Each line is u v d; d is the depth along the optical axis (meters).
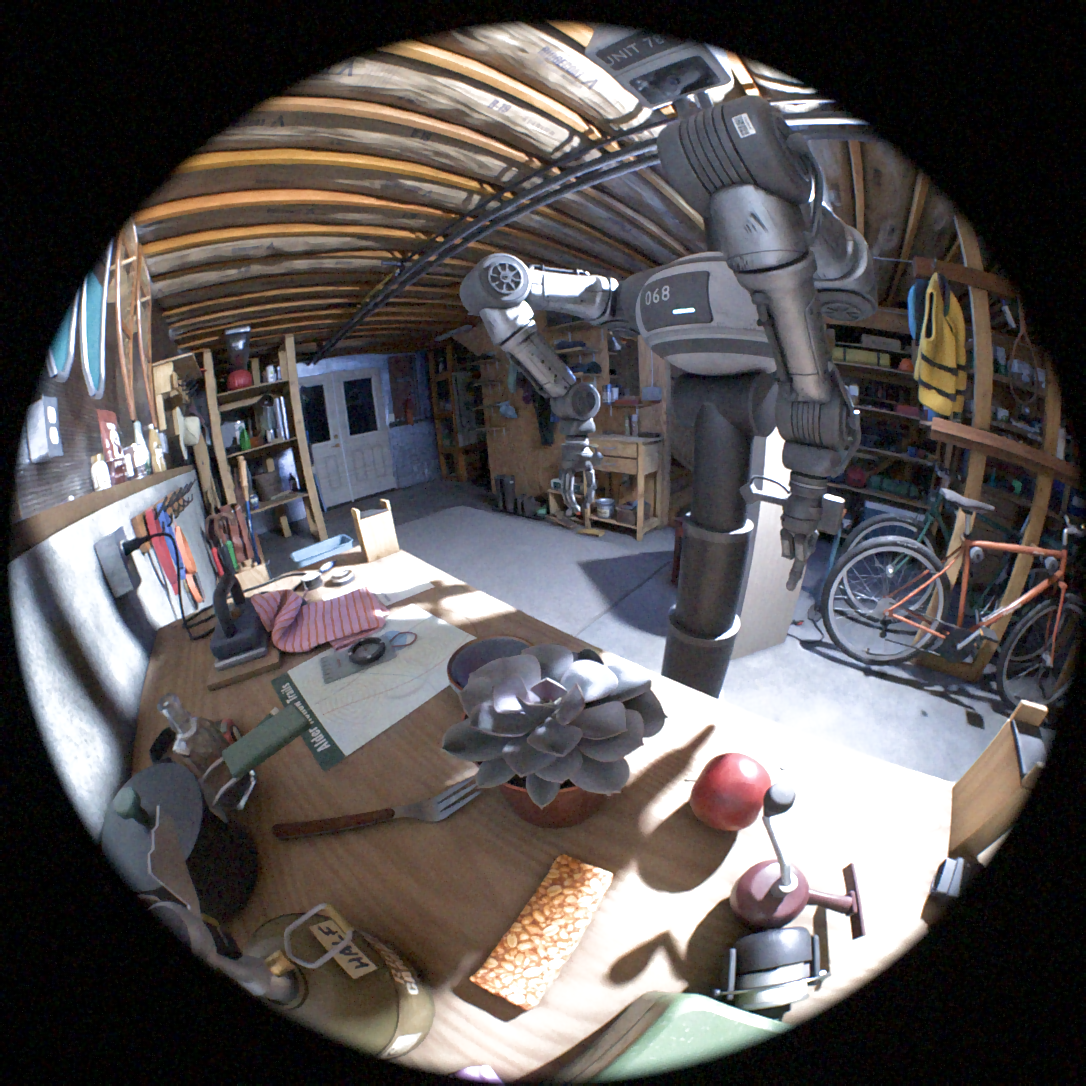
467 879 0.193
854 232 0.173
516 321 0.435
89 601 0.242
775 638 1.609
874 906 0.103
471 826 0.238
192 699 0.332
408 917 0.158
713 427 0.452
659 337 0.403
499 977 0.115
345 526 4.020
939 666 1.134
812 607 1.865
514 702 0.227
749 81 0.285
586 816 0.234
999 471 1.474
